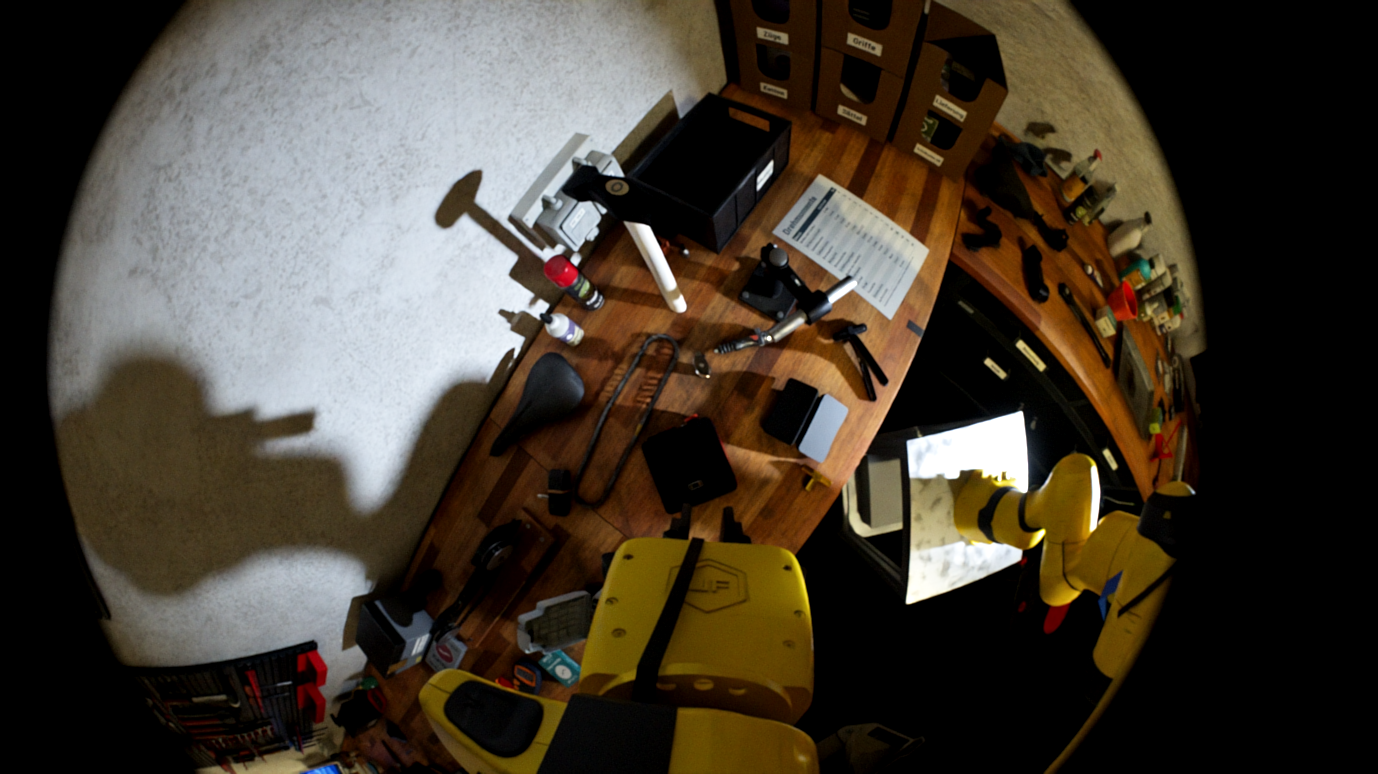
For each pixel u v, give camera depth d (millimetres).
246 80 111
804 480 570
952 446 566
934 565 529
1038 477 816
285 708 436
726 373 644
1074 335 368
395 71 253
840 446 559
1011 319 520
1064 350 383
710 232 610
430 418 663
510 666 672
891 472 980
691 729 59
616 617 126
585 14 370
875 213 591
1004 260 470
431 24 238
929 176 552
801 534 554
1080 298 359
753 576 147
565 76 443
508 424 713
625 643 111
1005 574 817
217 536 277
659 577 151
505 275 630
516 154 484
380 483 616
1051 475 260
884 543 1131
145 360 132
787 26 454
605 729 60
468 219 492
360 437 524
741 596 133
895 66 383
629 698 91
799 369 604
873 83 544
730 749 52
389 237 398
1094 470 175
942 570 518
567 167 541
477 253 547
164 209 101
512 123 439
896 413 1208
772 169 614
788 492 576
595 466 692
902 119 499
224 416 270
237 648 302
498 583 696
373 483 598
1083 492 181
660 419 668
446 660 705
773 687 81
